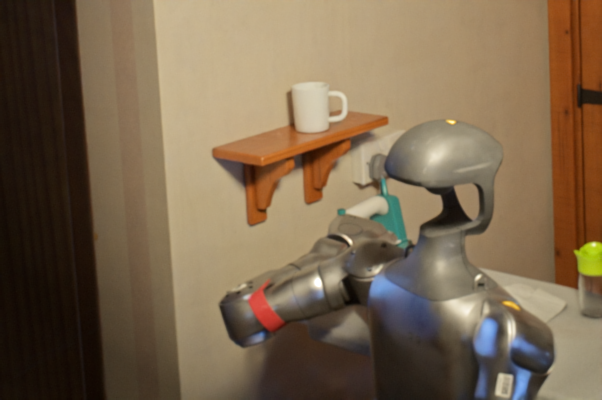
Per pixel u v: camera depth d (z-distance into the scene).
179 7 2.198
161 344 2.264
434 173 1.465
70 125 0.350
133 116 2.228
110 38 2.241
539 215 3.171
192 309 2.258
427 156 1.470
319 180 2.456
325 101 2.353
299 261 1.762
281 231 2.430
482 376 1.404
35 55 0.333
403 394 1.532
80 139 0.353
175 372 2.249
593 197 3.136
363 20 2.592
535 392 1.394
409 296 1.508
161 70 2.173
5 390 0.331
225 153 2.249
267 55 2.376
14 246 0.331
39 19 0.333
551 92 3.153
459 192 2.892
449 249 1.511
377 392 1.592
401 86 2.702
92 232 0.358
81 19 2.288
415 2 2.726
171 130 2.198
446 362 1.452
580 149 3.140
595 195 3.132
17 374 0.333
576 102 3.129
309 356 2.513
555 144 3.166
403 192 2.726
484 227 1.530
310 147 2.288
